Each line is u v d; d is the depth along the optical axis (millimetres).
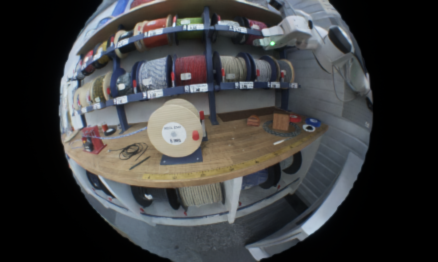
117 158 341
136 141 530
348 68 199
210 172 331
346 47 61
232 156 413
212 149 474
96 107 425
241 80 747
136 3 355
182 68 608
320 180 465
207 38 657
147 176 285
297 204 572
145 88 585
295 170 753
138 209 420
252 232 440
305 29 118
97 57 352
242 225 549
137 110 859
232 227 543
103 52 368
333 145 426
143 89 580
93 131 331
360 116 164
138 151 433
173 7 516
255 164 348
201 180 305
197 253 213
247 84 630
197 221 580
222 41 883
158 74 565
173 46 803
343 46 70
